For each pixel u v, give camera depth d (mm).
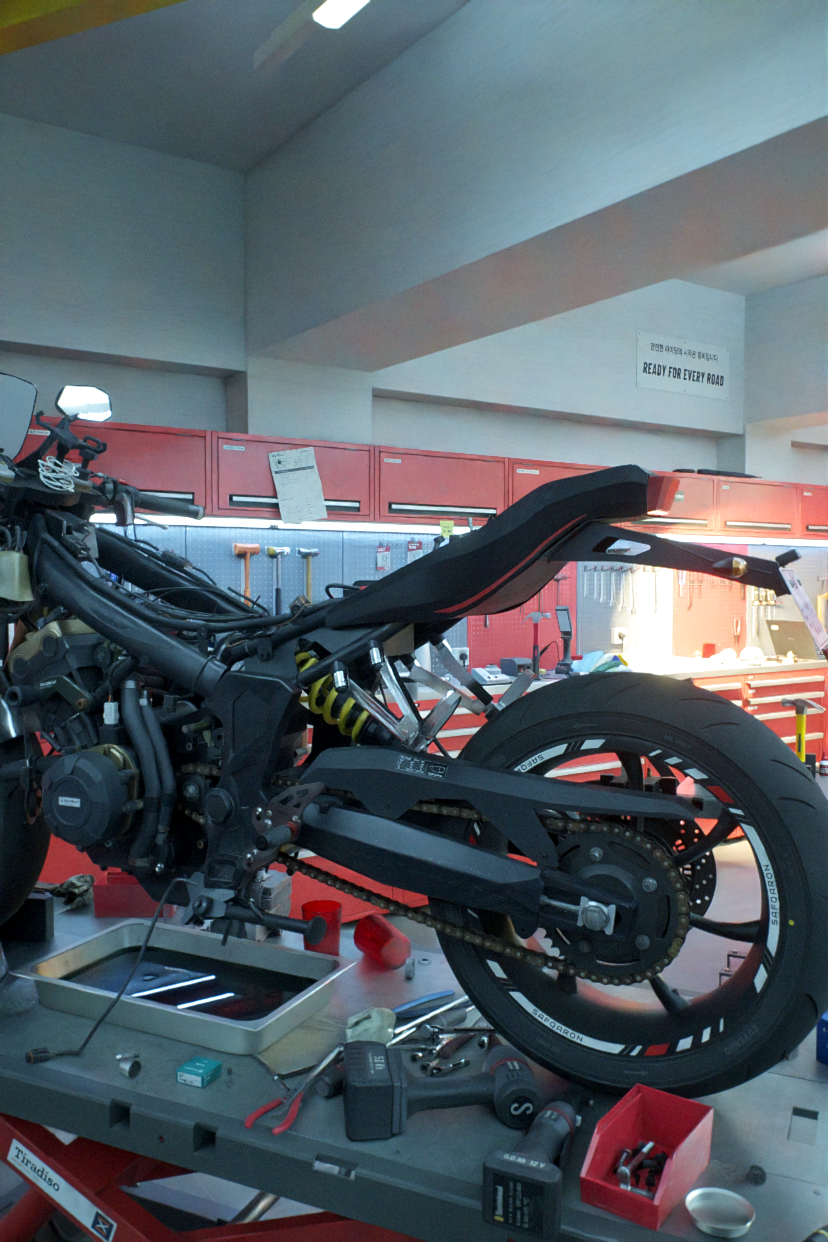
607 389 5331
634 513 1431
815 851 1327
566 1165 1323
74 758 1648
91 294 3807
